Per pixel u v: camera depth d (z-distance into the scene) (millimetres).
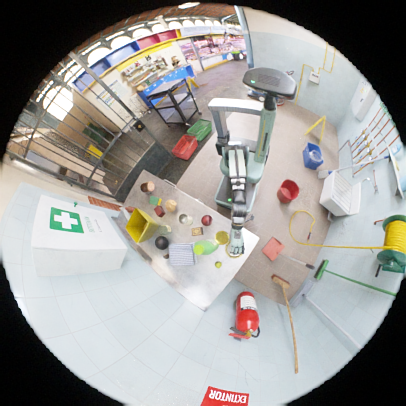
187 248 709
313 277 995
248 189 1379
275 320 715
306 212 1326
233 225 580
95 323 160
